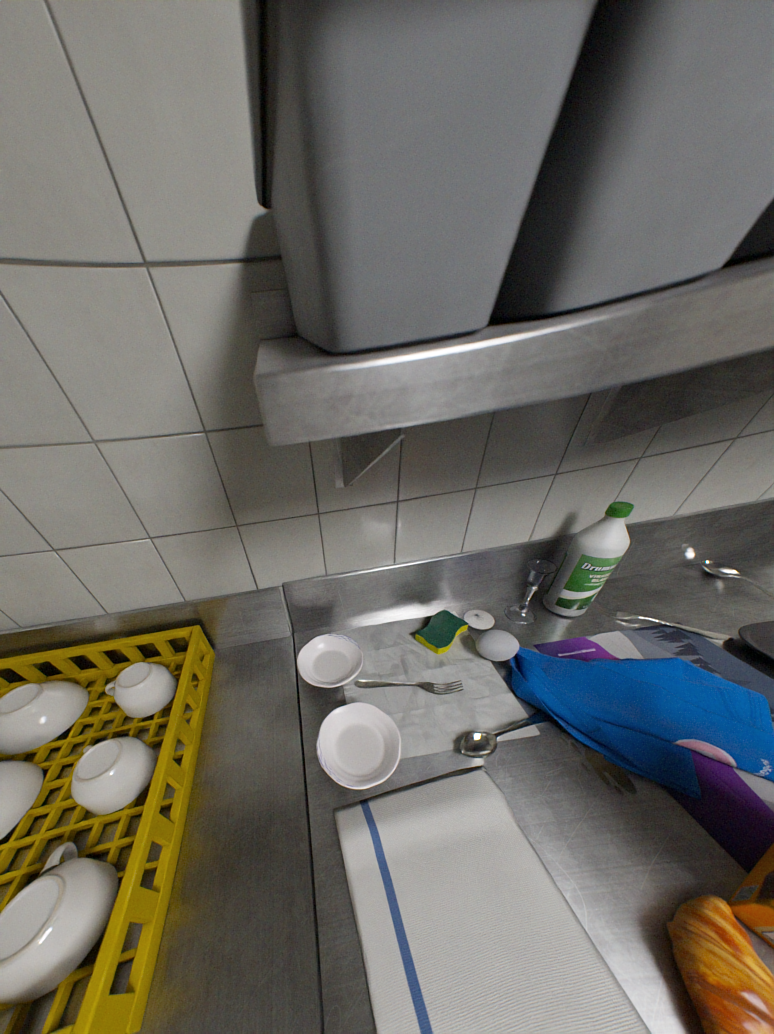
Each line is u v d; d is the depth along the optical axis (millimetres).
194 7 311
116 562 593
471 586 763
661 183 177
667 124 166
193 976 391
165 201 355
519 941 384
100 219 358
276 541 614
